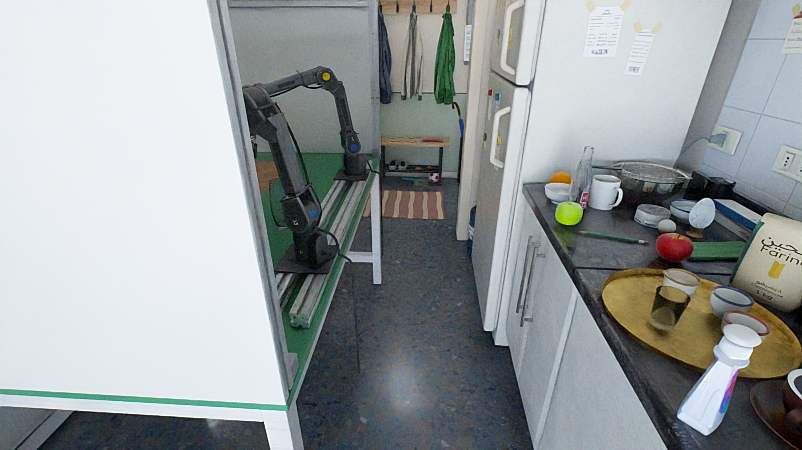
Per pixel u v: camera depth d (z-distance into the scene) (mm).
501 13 1674
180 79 416
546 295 1187
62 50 411
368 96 1915
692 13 1195
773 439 529
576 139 1398
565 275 1033
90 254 532
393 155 4152
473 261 2325
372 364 1806
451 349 1892
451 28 3482
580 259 957
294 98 1944
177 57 406
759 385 584
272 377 619
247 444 1452
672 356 645
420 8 3488
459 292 2314
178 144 450
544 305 1203
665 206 1255
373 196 2097
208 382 634
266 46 1843
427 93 3833
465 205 2778
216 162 457
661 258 961
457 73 3725
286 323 833
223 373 622
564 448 993
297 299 844
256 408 665
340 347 1905
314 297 854
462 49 3626
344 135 1553
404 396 1645
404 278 2449
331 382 1712
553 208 1242
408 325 2050
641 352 675
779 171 1051
